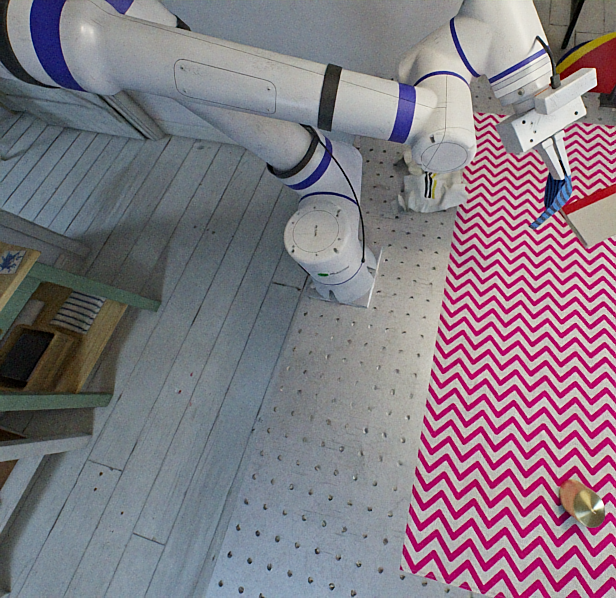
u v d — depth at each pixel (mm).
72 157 2477
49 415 1757
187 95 442
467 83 550
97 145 2510
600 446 835
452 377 921
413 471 840
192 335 1881
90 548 1515
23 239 1816
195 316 1926
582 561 750
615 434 843
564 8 2797
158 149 2455
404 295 1024
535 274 1023
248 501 846
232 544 803
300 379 945
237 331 1874
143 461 1643
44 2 368
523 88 529
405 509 810
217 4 1460
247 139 703
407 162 1208
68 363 1655
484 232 1091
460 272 1041
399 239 1101
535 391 894
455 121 491
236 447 1642
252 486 849
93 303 1774
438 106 502
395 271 1057
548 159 598
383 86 486
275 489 843
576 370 908
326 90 459
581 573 742
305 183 819
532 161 1190
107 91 433
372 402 909
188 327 1901
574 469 820
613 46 1821
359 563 783
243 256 2060
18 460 1499
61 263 1997
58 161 2472
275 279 1986
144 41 403
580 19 2731
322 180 832
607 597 724
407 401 905
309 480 846
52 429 1729
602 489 800
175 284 2014
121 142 2506
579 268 1022
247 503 842
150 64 409
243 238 2111
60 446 1563
